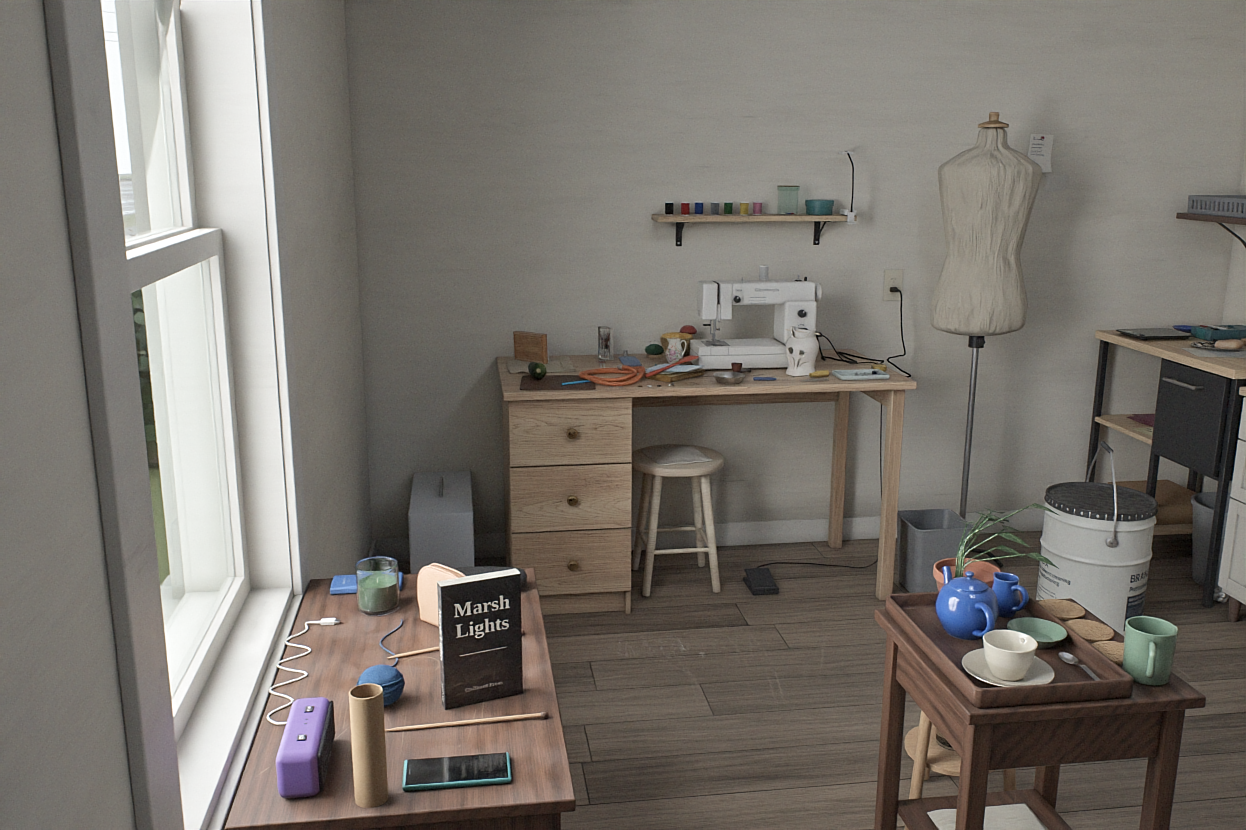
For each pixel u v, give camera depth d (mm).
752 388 3400
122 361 1080
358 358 3659
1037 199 4044
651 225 3858
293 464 2118
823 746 2773
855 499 4216
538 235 3809
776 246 3942
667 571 3917
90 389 1026
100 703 1040
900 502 4247
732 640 3369
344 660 1901
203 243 1847
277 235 2015
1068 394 4246
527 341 3740
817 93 3837
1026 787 2598
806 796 2558
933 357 4128
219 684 1772
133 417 1110
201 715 1675
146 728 1122
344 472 3144
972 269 3681
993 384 4190
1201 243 4181
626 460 3416
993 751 1830
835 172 3911
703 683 3097
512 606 1745
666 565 3973
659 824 2449
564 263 3845
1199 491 4430
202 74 1928
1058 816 2196
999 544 4200
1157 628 1907
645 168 3810
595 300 3891
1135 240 4139
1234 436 3491
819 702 2993
